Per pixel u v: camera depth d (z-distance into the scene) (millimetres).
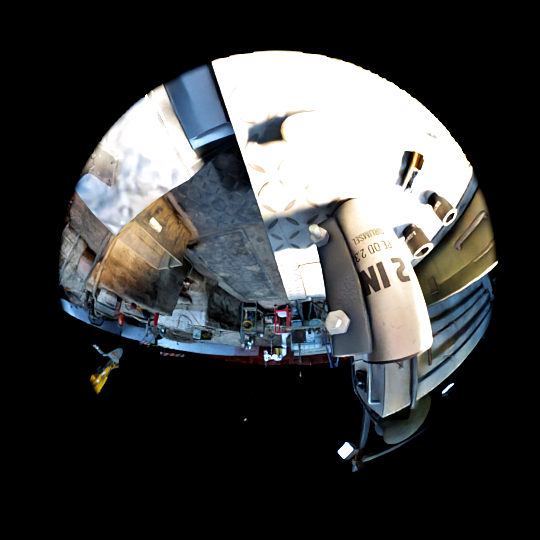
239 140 87
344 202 152
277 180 132
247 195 957
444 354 217
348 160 102
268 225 195
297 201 158
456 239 124
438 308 345
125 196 118
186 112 218
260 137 87
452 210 67
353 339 95
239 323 3406
